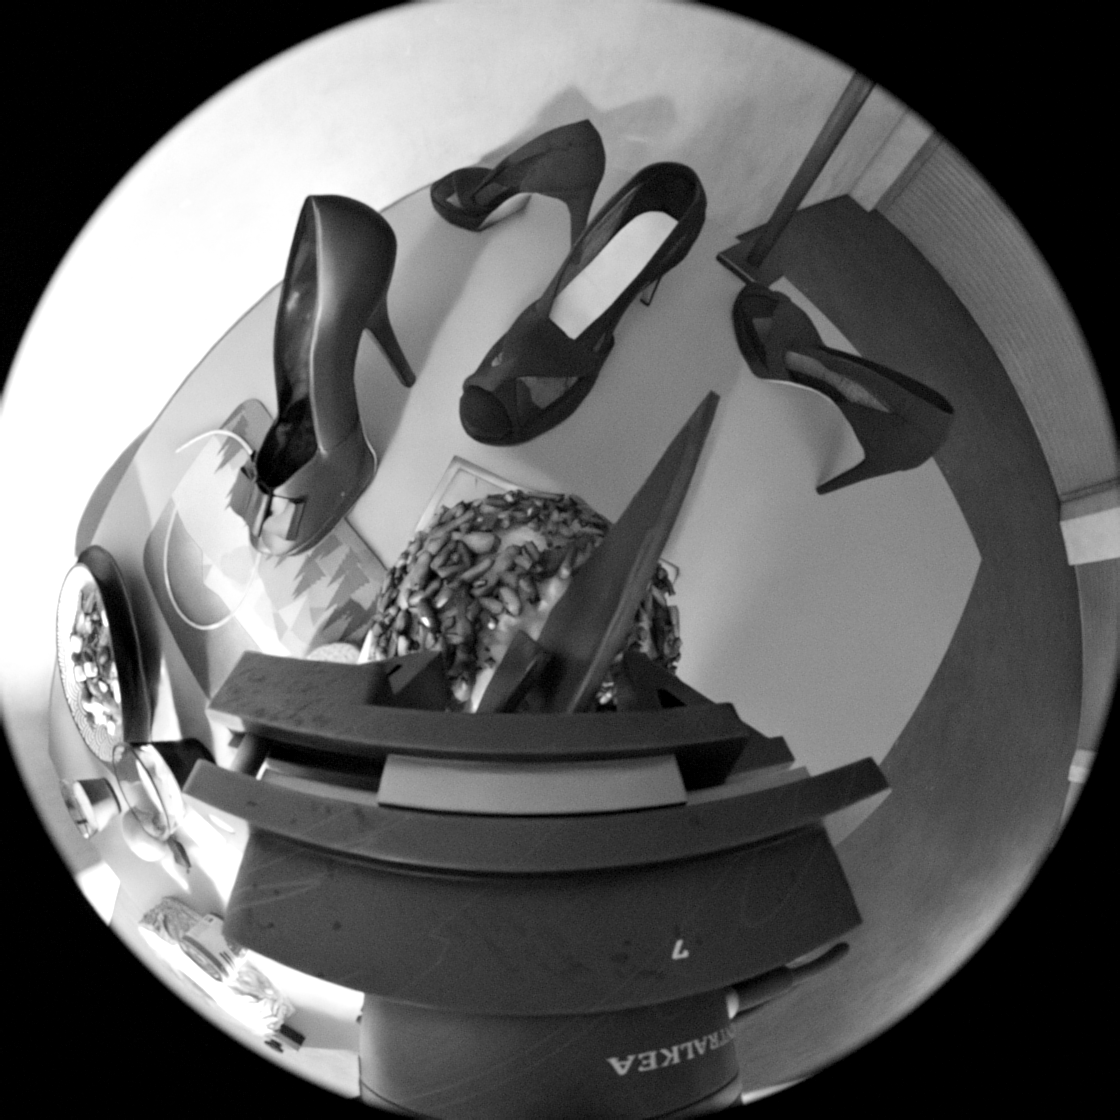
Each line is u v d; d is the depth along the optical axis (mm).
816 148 137
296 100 116
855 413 211
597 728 54
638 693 95
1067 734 1066
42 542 190
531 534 132
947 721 1032
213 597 271
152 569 269
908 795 996
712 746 52
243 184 176
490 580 117
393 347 239
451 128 284
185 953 126
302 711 51
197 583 271
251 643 270
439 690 102
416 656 98
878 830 979
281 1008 178
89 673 193
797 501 301
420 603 116
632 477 297
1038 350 850
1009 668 1073
